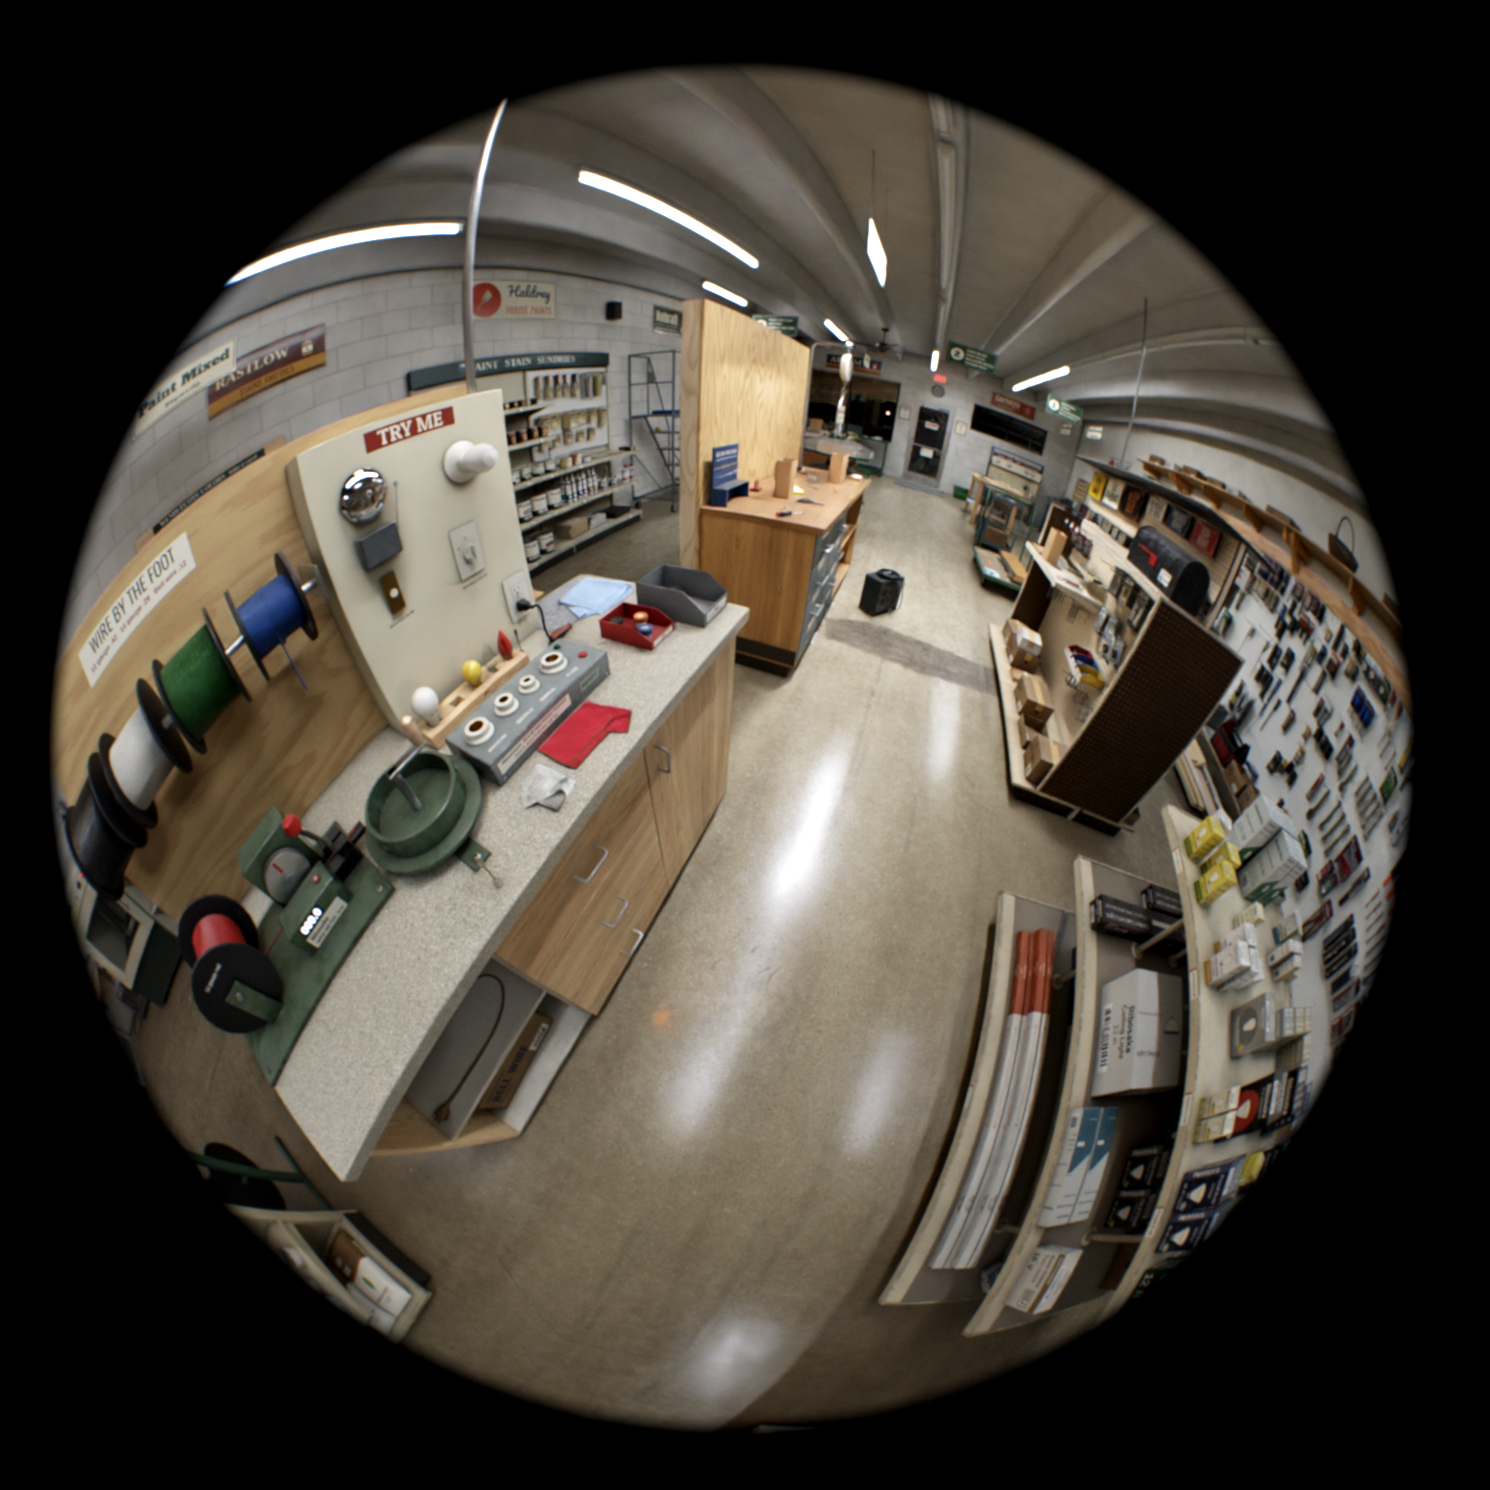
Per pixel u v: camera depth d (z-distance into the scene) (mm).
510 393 2414
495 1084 742
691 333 1210
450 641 755
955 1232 484
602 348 2960
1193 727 1069
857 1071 1043
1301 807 844
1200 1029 323
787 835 1668
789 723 2116
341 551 439
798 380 2293
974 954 1305
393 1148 313
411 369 1509
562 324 2363
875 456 8137
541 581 3219
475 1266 370
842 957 1324
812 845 1639
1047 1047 897
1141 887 932
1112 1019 622
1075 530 1872
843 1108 957
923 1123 890
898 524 5032
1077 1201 292
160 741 155
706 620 1015
